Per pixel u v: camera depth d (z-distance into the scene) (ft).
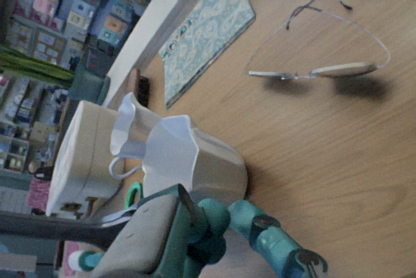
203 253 0.380
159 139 0.714
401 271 0.344
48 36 12.867
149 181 0.704
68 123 8.506
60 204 1.630
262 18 0.851
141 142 0.983
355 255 0.422
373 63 0.428
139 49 1.927
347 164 0.487
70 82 2.395
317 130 0.567
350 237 0.440
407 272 0.334
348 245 0.438
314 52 0.630
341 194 0.480
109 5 5.935
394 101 0.437
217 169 0.556
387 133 0.435
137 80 1.557
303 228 0.527
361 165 0.463
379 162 0.435
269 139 0.679
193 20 1.299
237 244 0.666
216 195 0.556
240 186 0.624
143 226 0.192
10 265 3.444
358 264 0.412
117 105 2.364
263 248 0.379
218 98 0.938
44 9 5.289
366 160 0.457
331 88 0.563
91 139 1.522
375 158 0.443
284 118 0.656
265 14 0.843
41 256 4.328
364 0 0.534
